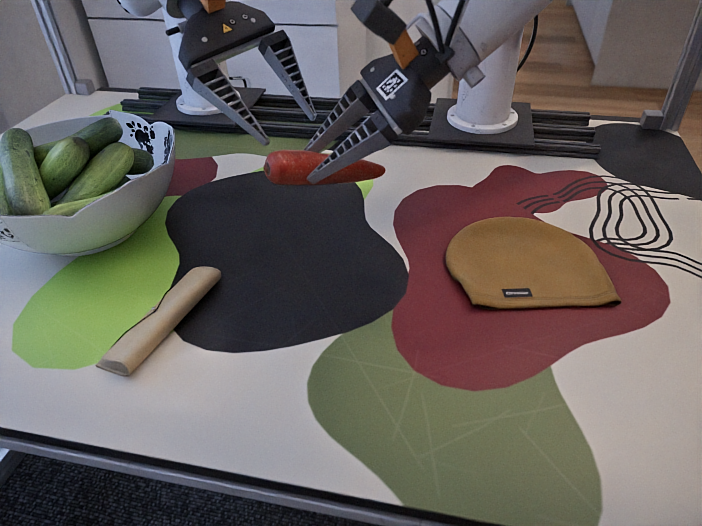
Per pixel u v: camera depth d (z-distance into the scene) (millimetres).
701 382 540
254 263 711
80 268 714
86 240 663
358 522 1167
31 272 710
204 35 591
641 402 524
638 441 491
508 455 484
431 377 555
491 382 548
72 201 674
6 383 566
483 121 930
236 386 553
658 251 705
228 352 590
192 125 1032
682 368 554
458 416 517
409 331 607
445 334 601
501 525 437
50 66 1388
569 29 3901
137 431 515
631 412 515
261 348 593
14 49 1274
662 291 645
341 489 464
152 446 502
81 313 646
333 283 675
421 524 487
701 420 506
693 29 883
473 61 547
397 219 781
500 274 673
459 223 768
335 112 620
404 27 517
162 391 551
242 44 623
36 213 660
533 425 507
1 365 585
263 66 1421
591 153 899
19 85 1300
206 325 624
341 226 771
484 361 569
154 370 573
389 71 575
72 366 581
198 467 488
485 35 529
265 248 736
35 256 737
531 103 2893
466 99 924
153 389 554
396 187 850
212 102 601
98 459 548
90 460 552
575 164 890
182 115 1030
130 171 767
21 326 632
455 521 449
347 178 636
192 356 587
